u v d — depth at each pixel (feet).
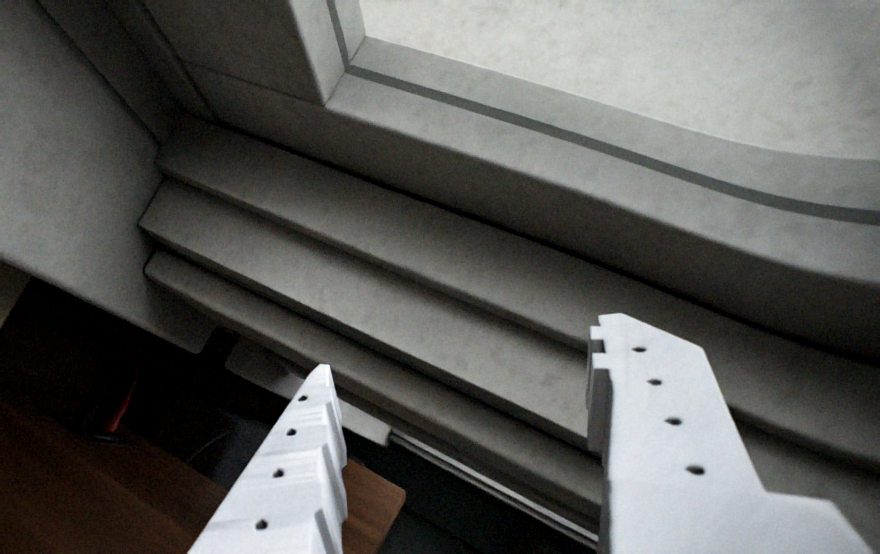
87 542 1.261
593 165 0.571
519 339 0.707
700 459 0.222
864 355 0.583
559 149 0.584
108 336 1.922
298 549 0.233
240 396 3.148
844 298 0.511
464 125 0.618
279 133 0.799
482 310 0.728
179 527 1.216
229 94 0.765
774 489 0.599
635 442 0.239
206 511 1.429
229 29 0.615
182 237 0.877
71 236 0.806
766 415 0.583
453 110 0.626
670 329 0.628
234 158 0.839
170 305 1.093
